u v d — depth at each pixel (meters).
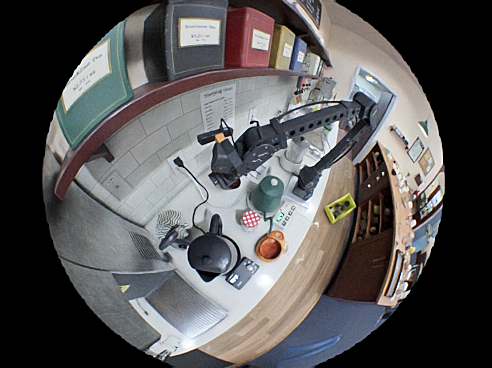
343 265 0.969
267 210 0.525
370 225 1.020
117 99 0.085
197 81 0.161
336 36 0.592
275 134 0.252
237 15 0.101
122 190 0.298
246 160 0.282
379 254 0.532
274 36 0.220
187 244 0.428
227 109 0.537
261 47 0.210
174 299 0.284
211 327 0.226
